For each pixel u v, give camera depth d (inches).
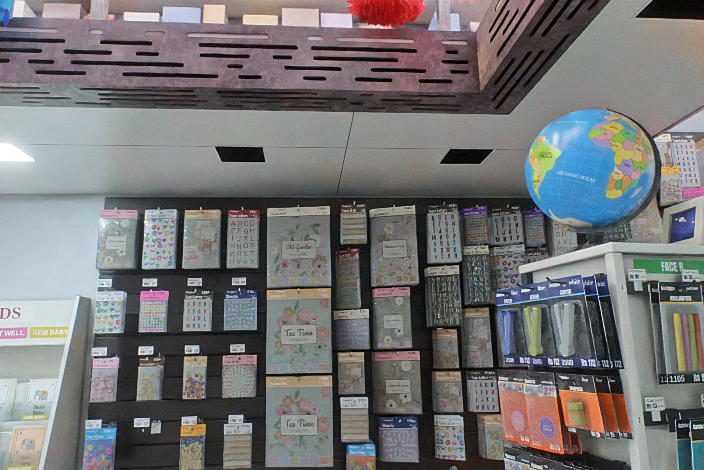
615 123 47.72
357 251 100.74
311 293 97.11
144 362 92.94
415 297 105.90
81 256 102.49
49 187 100.27
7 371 96.55
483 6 113.94
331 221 107.67
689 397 41.44
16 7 101.28
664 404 40.71
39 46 61.96
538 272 52.03
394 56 65.82
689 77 63.49
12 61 61.29
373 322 100.14
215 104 67.29
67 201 104.48
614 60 59.20
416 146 83.73
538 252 105.08
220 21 105.19
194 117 71.30
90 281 101.66
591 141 47.08
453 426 94.49
